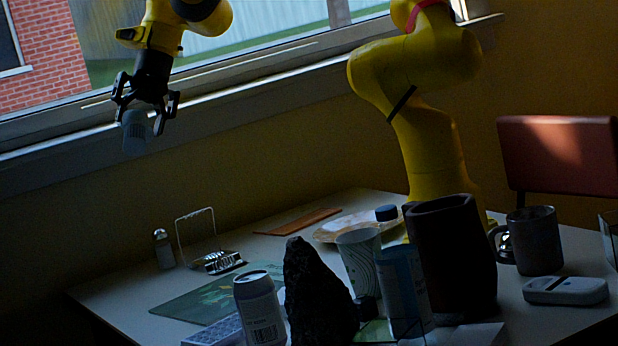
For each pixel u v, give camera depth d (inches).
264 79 101.89
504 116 105.09
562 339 59.25
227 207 100.83
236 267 87.38
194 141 98.70
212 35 89.83
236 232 98.51
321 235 88.77
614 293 63.97
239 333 70.25
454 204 66.50
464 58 76.51
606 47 121.83
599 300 62.91
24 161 89.29
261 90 99.20
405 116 78.68
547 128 100.35
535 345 59.24
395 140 109.21
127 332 77.42
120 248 96.12
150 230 97.34
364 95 79.86
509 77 115.55
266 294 66.04
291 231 93.70
